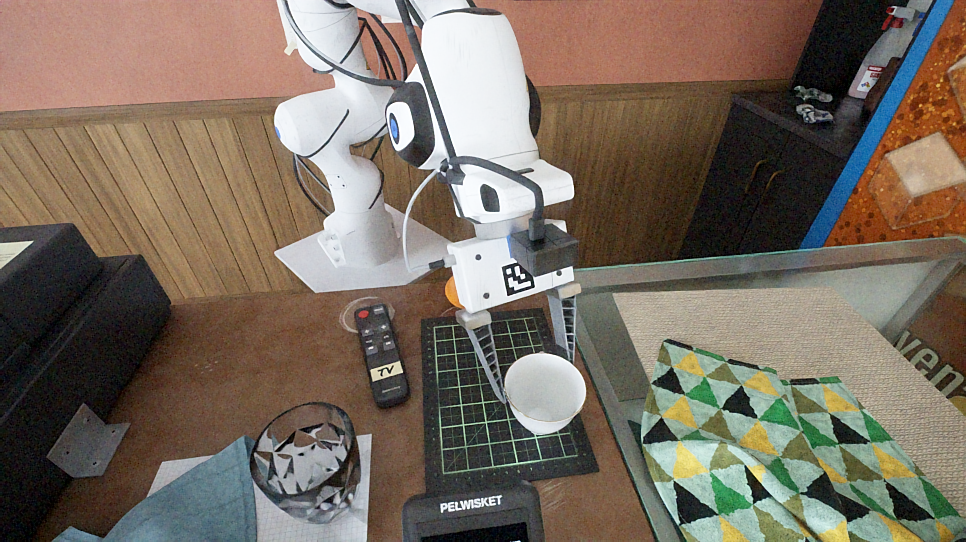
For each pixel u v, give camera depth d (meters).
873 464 0.418
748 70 1.534
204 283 1.786
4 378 0.380
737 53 1.490
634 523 0.385
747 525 0.375
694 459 0.417
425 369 0.521
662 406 0.473
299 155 0.816
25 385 0.378
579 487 0.411
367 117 0.814
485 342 0.415
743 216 1.568
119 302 0.497
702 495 0.396
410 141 0.405
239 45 1.271
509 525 0.229
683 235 1.986
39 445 0.381
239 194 1.562
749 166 1.511
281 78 1.344
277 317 0.595
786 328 0.573
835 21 1.417
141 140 1.396
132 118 1.348
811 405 0.473
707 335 0.564
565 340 0.442
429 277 1.934
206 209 1.581
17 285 0.400
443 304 0.617
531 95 0.463
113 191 1.488
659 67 1.485
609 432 0.457
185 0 1.183
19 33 1.171
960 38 0.744
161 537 0.345
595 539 0.375
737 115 1.553
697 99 1.575
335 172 0.844
